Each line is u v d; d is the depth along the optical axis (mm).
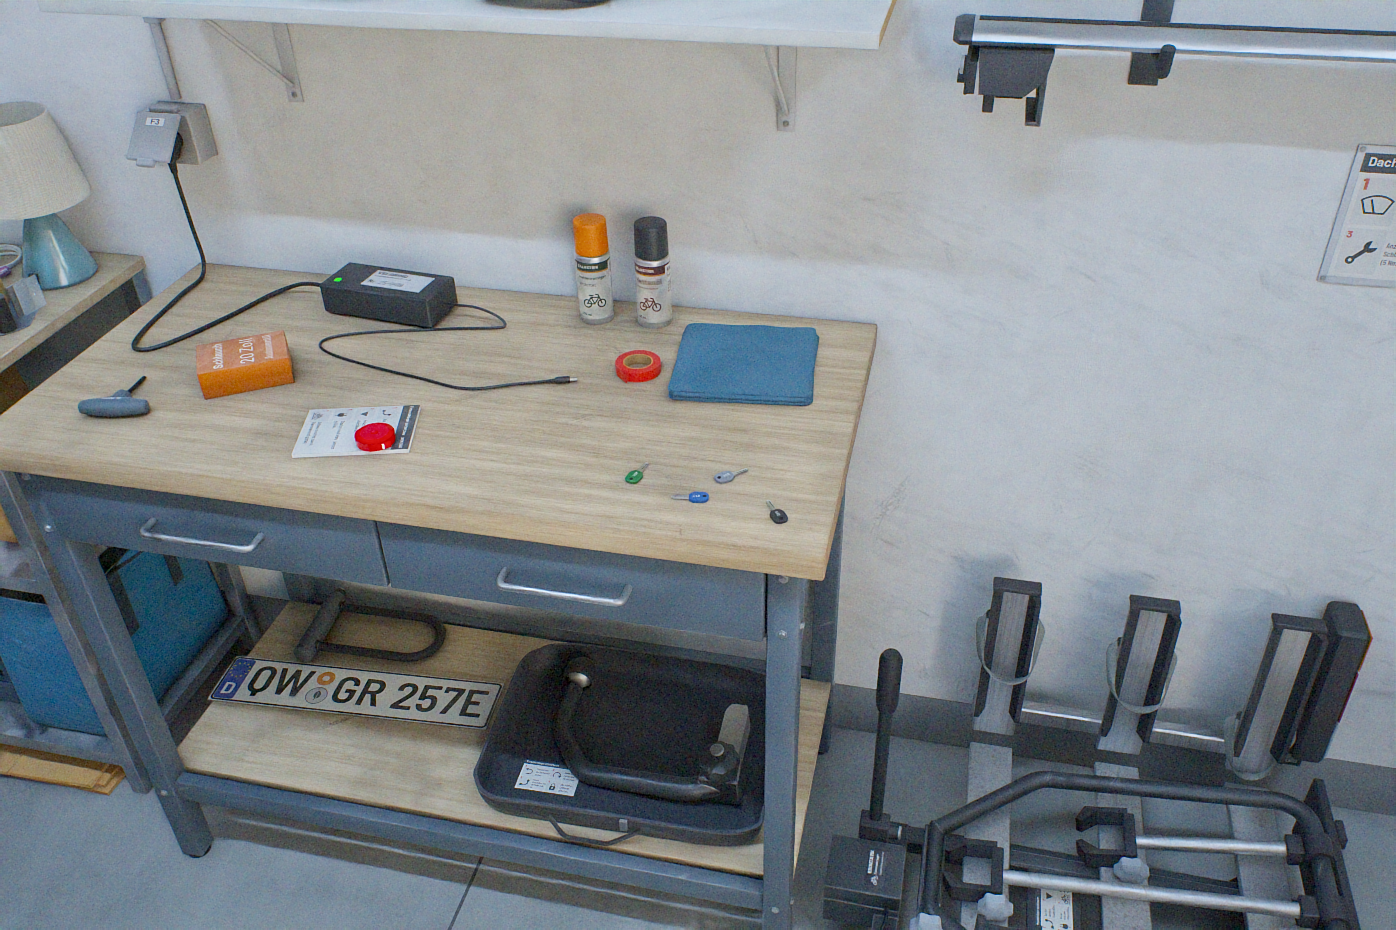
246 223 1930
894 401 1842
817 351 1695
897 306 1748
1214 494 1807
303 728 2055
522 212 1801
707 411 1572
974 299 1714
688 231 1756
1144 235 1603
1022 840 2071
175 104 1816
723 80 1613
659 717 2053
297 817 1941
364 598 2391
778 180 1678
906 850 1976
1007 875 1798
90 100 1863
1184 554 1882
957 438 1855
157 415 1592
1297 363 1657
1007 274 1680
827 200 1678
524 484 1446
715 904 1980
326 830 2120
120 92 1843
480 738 2028
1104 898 1804
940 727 2227
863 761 2222
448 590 1520
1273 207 1543
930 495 1929
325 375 1669
